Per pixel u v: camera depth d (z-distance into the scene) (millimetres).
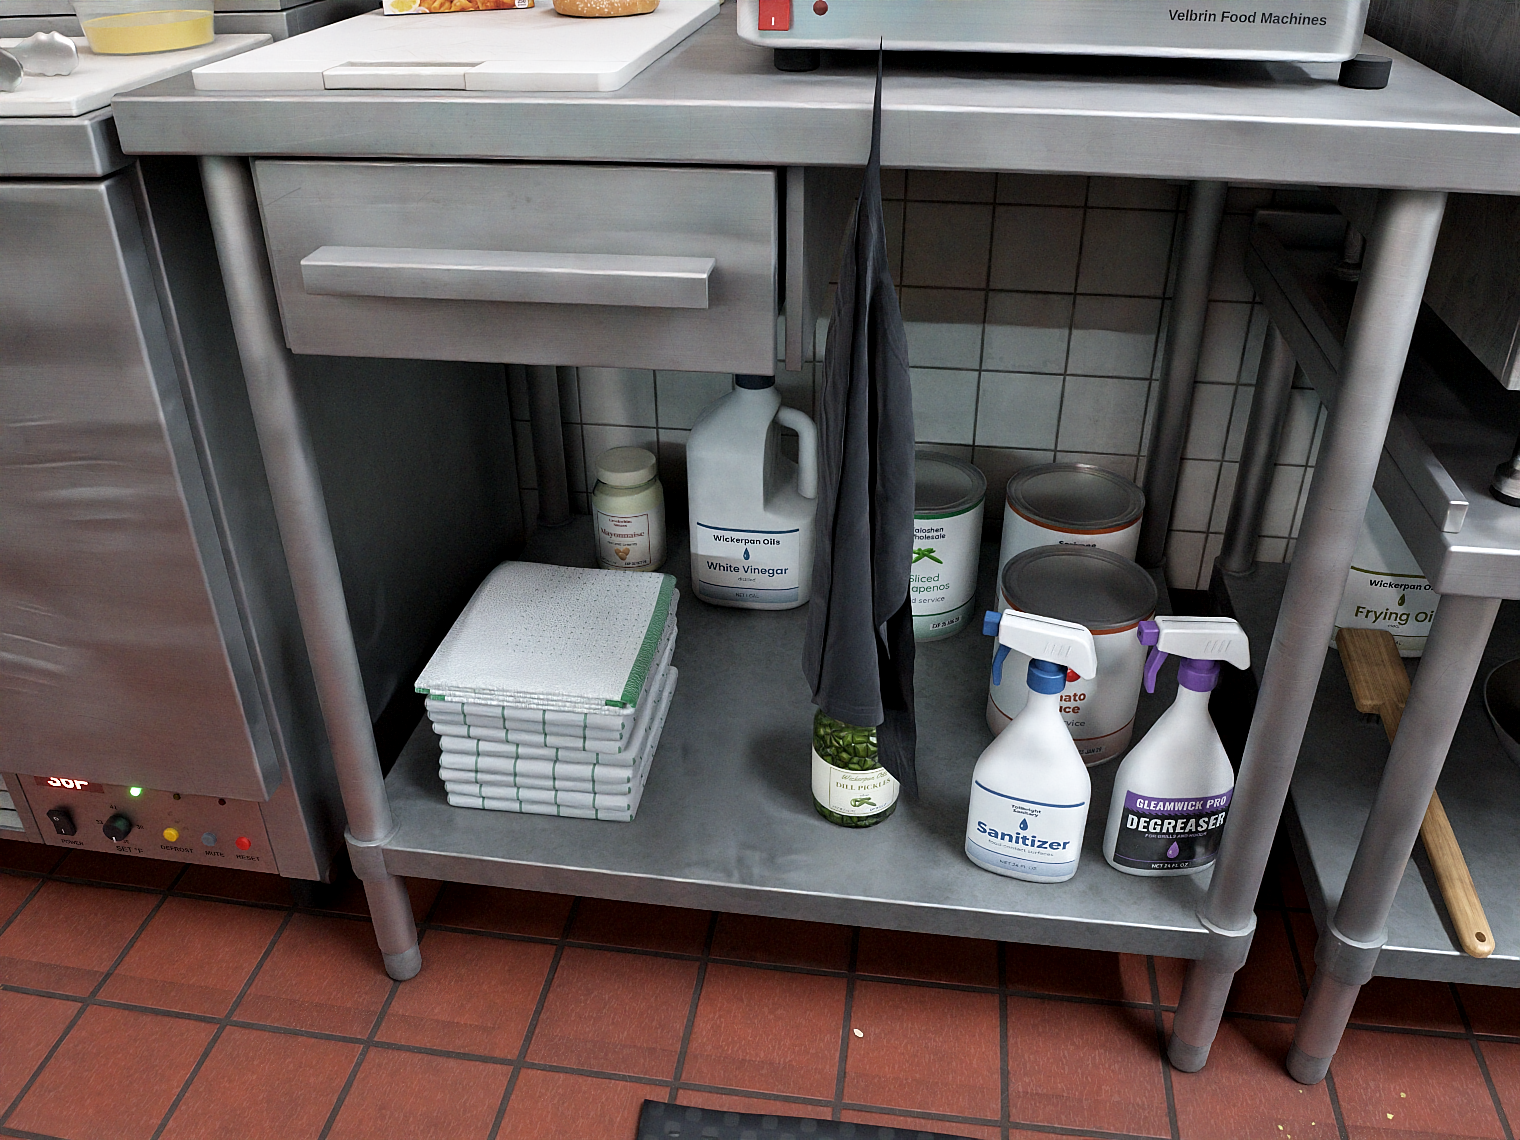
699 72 853
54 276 896
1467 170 719
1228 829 1052
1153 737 1097
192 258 961
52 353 930
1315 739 1324
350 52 881
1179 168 745
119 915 1386
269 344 940
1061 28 787
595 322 862
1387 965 1086
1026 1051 1226
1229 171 741
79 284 896
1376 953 1076
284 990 1296
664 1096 1186
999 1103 1175
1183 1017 1168
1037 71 850
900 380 824
